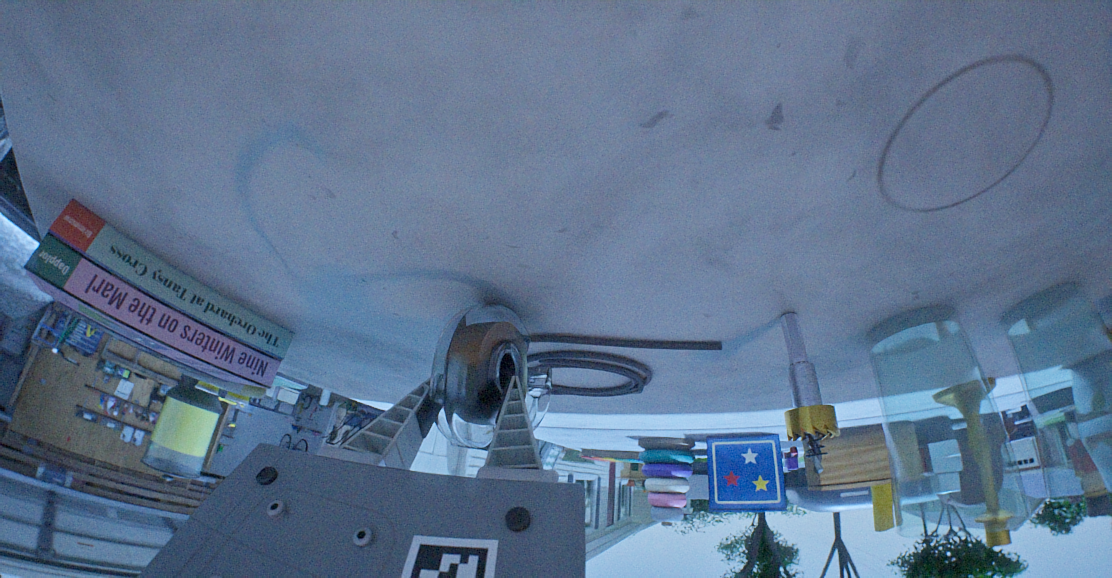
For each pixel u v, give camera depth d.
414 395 0.147
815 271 0.134
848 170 0.088
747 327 0.187
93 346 2.851
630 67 0.074
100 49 0.057
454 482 0.082
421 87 0.082
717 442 0.594
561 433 0.716
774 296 0.155
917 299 0.143
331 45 0.071
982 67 0.051
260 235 0.151
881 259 0.121
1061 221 0.078
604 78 0.077
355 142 0.099
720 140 0.088
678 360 0.244
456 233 0.137
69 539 0.977
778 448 0.544
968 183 0.080
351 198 0.123
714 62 0.070
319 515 0.068
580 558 0.063
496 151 0.100
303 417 8.020
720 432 0.556
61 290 0.120
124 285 0.162
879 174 0.087
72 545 0.954
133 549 1.377
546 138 0.094
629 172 0.102
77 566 0.734
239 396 0.840
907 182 0.087
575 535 0.068
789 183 0.097
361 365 0.372
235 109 0.086
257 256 0.171
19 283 0.518
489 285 0.172
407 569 0.058
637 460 1.014
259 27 0.065
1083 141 0.051
